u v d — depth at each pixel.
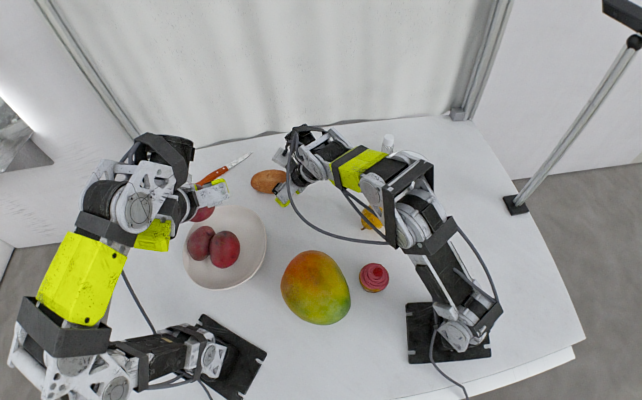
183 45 0.585
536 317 0.454
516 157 1.335
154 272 0.630
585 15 0.621
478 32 0.601
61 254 0.198
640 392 0.701
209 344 0.389
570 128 0.385
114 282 0.215
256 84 0.724
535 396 0.854
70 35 0.460
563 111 1.033
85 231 0.212
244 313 0.552
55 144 0.938
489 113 1.057
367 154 0.407
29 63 0.620
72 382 0.157
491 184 0.660
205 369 0.378
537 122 1.101
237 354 0.486
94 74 0.552
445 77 0.715
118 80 0.625
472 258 0.555
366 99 0.792
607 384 0.780
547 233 1.283
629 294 0.975
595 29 0.658
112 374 0.200
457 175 0.690
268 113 0.814
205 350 0.377
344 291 0.474
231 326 0.538
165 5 0.490
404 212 0.339
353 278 0.570
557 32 0.699
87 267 0.187
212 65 0.646
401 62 0.676
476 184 0.666
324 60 0.668
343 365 0.472
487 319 0.335
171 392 0.462
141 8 0.478
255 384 0.466
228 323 0.542
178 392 0.462
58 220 1.438
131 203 0.223
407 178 0.320
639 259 1.060
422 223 0.329
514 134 1.175
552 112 1.042
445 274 0.359
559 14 0.640
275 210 0.695
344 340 0.499
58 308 0.170
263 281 0.590
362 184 0.358
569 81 0.880
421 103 0.814
